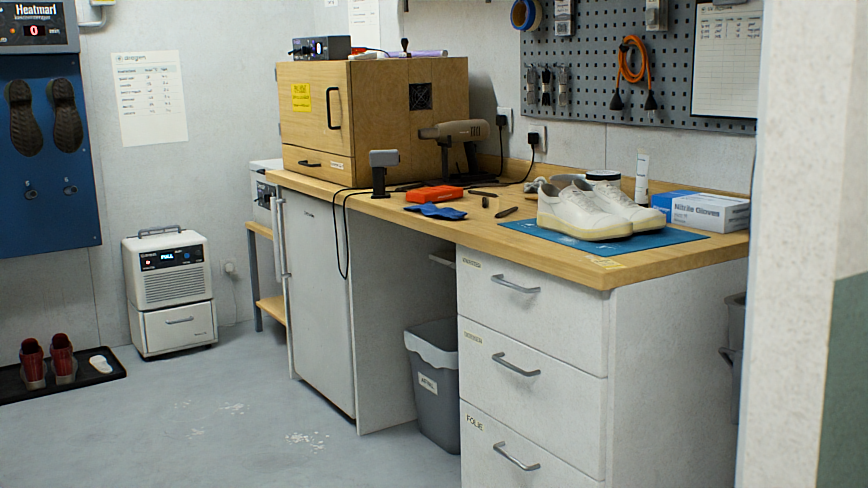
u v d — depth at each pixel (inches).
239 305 162.67
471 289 81.90
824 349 36.38
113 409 124.13
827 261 35.64
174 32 146.70
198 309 145.48
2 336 140.53
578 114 98.54
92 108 141.69
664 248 70.93
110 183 145.51
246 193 159.29
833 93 34.27
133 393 129.90
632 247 71.14
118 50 142.24
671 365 70.20
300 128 118.68
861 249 36.28
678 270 68.47
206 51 150.31
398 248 111.19
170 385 132.68
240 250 160.72
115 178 145.82
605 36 92.78
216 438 113.73
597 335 66.60
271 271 165.01
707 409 74.00
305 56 116.09
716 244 71.79
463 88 113.06
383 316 111.87
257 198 147.92
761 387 39.61
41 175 135.37
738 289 73.26
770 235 37.94
